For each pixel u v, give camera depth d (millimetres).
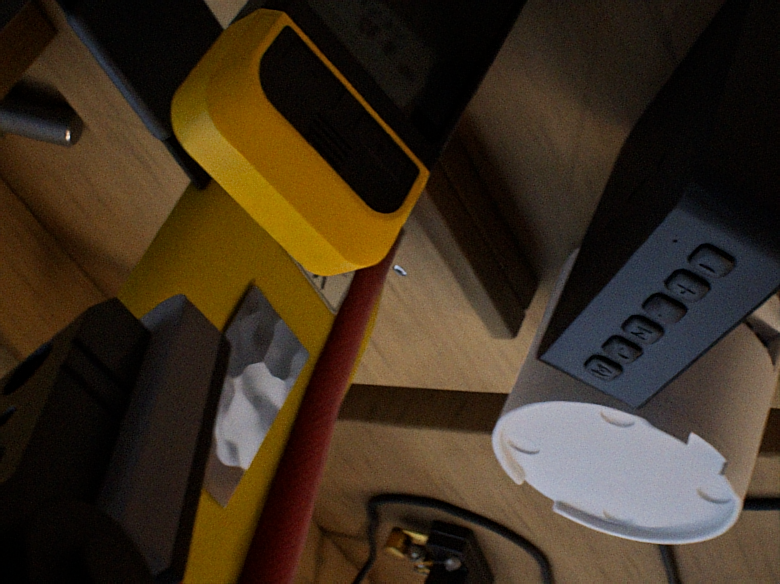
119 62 342
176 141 372
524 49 399
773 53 294
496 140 444
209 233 385
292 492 408
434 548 759
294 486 409
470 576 768
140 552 74
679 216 272
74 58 484
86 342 93
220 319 387
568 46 389
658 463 413
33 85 548
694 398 392
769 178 271
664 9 358
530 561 761
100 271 680
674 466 410
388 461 724
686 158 285
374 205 296
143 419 88
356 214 293
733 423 398
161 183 537
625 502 447
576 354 338
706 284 287
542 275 501
